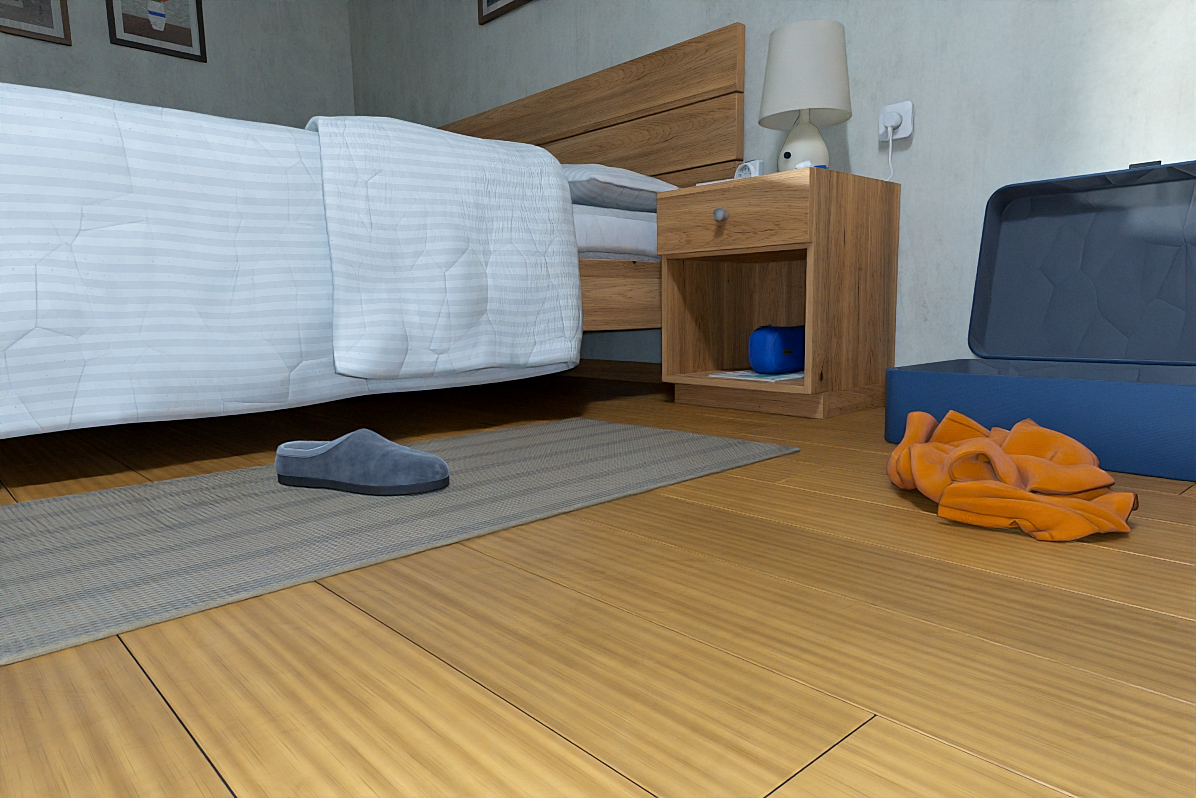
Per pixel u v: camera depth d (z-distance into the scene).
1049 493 0.875
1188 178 1.498
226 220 1.277
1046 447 0.976
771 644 0.584
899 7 1.884
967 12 1.772
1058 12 1.643
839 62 1.797
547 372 1.768
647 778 0.422
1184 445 1.099
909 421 1.091
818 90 1.777
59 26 3.185
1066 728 0.471
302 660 0.570
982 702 0.500
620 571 0.748
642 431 1.554
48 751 0.464
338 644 0.596
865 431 1.553
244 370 1.309
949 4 1.800
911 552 0.798
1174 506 0.971
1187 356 1.462
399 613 0.653
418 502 1.006
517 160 1.655
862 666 0.549
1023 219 1.701
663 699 0.505
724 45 2.187
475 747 0.454
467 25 3.219
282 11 3.762
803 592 0.689
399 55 3.646
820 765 0.433
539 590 0.700
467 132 3.169
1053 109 1.661
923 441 1.077
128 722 0.492
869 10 1.939
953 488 0.874
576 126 2.675
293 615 0.654
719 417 1.772
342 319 1.372
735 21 2.235
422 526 0.894
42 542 0.863
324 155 1.378
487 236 1.564
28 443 1.549
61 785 0.431
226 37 3.603
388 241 1.424
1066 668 0.547
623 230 1.999
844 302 1.755
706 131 2.259
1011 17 1.708
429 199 1.470
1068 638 0.595
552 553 0.805
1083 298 1.596
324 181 1.360
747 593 0.687
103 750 0.462
